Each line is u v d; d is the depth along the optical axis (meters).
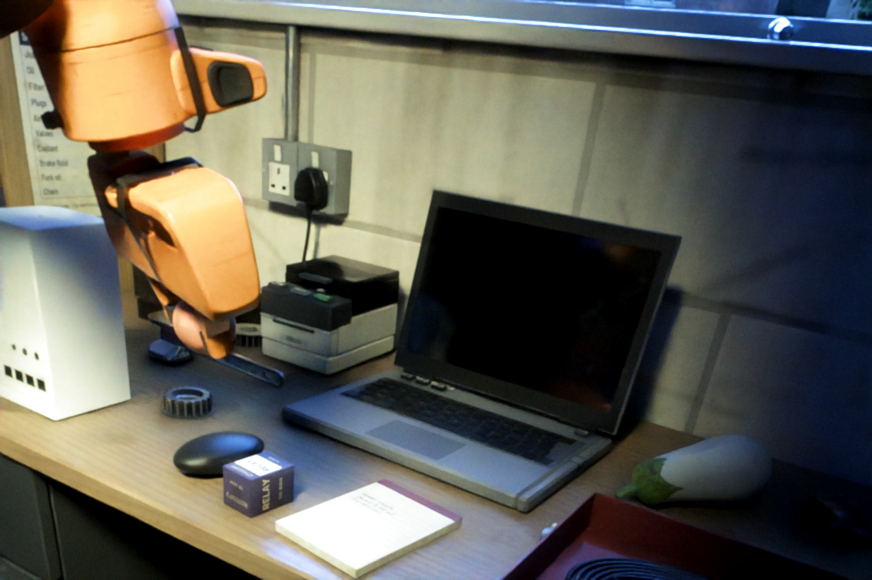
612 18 0.991
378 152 1.134
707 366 1.010
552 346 0.956
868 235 0.860
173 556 1.090
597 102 0.953
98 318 0.854
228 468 0.716
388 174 1.140
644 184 0.961
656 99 0.917
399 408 0.948
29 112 1.116
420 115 1.078
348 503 0.748
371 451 0.865
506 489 0.788
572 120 0.976
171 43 0.453
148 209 0.465
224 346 0.563
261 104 1.208
